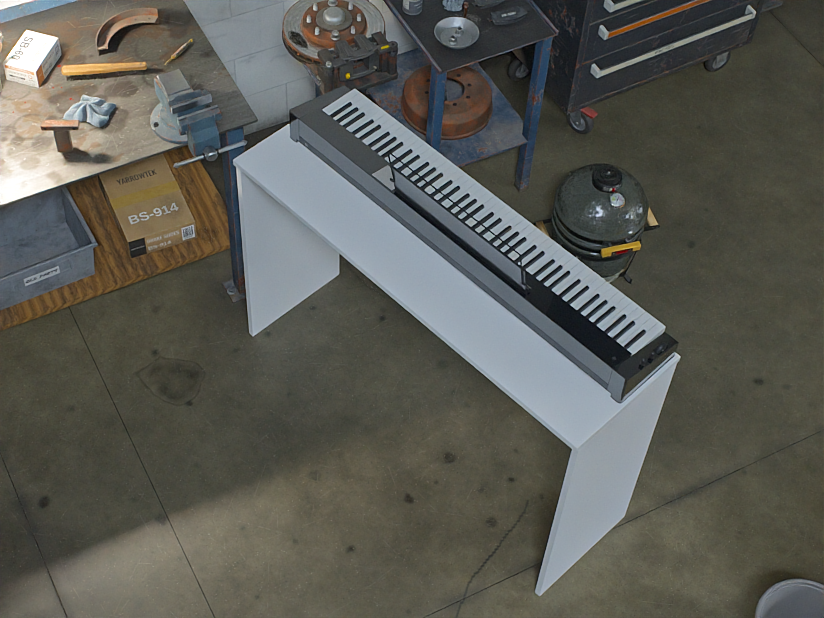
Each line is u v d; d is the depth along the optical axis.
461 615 4.341
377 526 4.513
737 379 4.920
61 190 4.796
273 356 4.890
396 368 4.883
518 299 3.835
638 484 4.649
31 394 4.752
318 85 4.690
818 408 4.862
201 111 4.088
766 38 5.988
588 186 4.841
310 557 4.436
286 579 4.387
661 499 4.619
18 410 4.712
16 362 4.827
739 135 5.634
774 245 5.296
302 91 5.485
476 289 3.971
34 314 4.677
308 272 4.943
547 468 4.670
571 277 3.893
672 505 4.607
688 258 5.239
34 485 4.545
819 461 4.733
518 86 5.744
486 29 4.759
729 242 5.295
